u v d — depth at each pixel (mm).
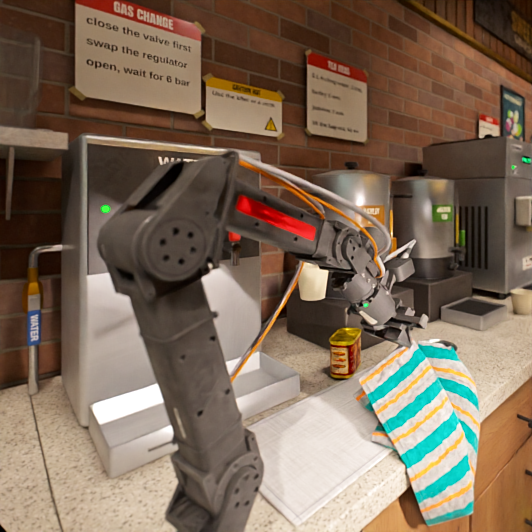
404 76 1755
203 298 341
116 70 904
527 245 1587
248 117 1154
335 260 499
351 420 648
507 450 843
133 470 531
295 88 1310
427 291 1185
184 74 1018
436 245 1261
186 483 370
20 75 798
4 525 413
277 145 1257
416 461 544
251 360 832
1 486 487
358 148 1533
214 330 351
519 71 2674
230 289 808
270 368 815
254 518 450
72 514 451
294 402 713
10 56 786
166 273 297
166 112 1007
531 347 981
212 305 780
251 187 388
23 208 801
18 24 795
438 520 550
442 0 1961
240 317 825
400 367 638
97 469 532
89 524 437
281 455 558
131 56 927
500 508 816
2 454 556
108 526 436
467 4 2148
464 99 2157
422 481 539
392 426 583
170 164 361
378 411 606
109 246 309
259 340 508
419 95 1840
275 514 455
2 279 776
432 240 1258
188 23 1026
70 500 473
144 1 970
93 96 871
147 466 539
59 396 735
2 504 453
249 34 1184
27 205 805
